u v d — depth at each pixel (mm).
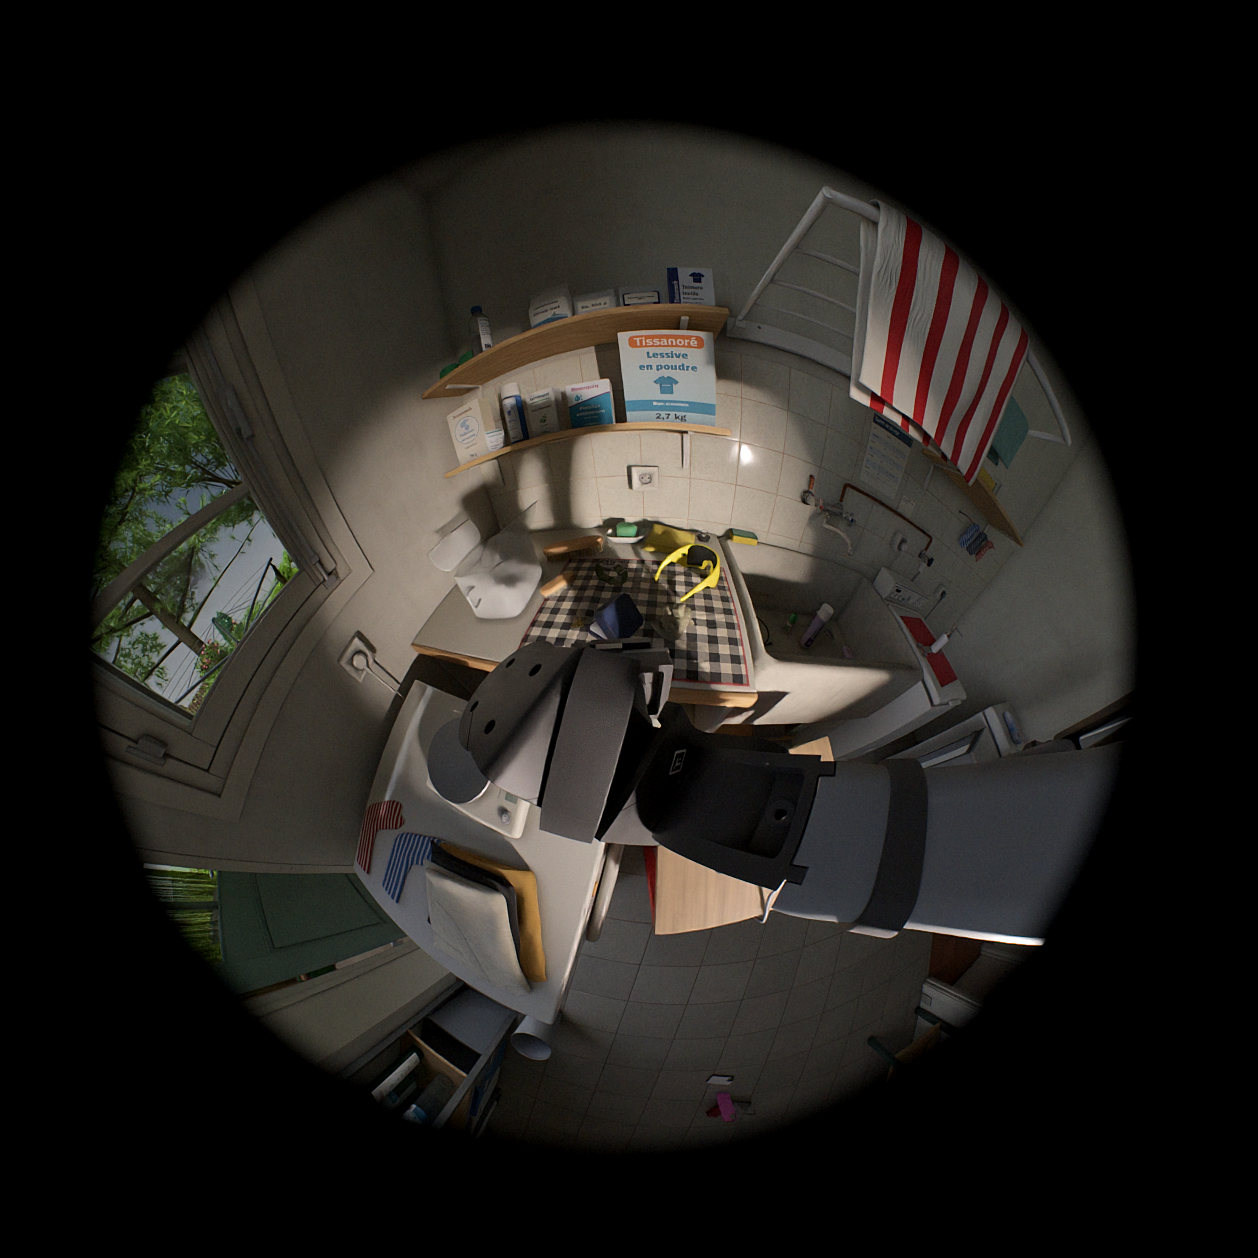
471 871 161
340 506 182
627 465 575
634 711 95
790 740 952
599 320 134
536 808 263
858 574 542
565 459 581
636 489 606
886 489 258
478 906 117
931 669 218
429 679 569
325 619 207
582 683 71
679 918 135
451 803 234
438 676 610
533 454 568
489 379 307
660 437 480
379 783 245
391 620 416
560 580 521
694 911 140
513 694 78
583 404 350
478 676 795
